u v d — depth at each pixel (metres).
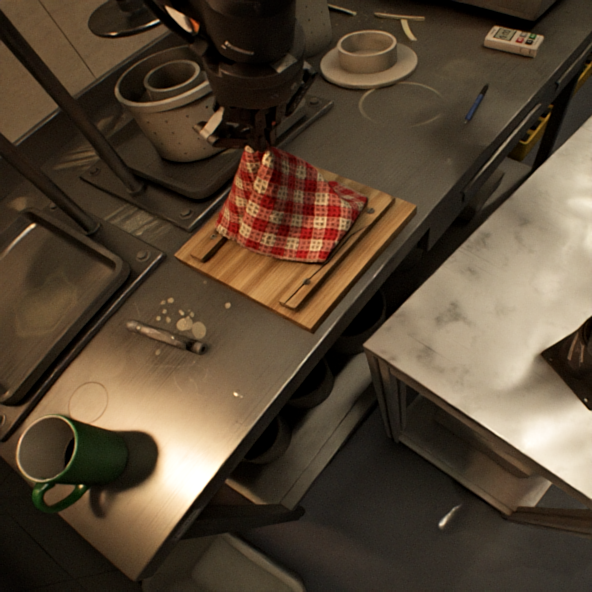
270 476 1.108
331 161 0.623
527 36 0.705
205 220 0.596
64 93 0.431
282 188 0.457
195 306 0.544
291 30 0.237
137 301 0.553
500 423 0.496
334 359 1.214
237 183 0.496
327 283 0.523
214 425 0.485
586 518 0.651
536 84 0.676
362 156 0.623
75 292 0.551
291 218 0.494
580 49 0.749
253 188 0.445
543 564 1.165
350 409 1.162
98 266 0.564
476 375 0.519
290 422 1.157
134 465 0.473
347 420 1.150
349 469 1.299
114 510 0.455
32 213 0.588
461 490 1.257
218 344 0.522
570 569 1.154
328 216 0.505
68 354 0.518
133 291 0.557
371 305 1.265
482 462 1.139
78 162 0.675
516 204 0.609
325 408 1.165
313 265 0.519
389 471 1.290
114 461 0.447
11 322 0.542
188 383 0.506
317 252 0.510
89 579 0.958
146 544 0.440
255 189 0.444
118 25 0.426
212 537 1.217
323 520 1.249
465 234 1.343
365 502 1.261
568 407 0.498
